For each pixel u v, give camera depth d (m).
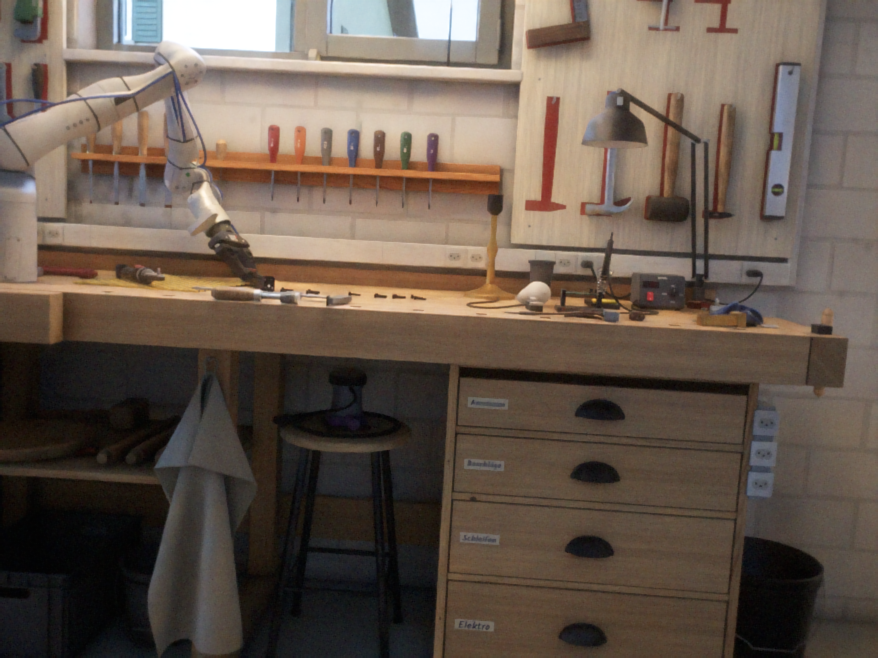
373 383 2.340
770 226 2.198
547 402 1.710
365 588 2.373
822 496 2.310
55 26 2.237
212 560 1.730
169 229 2.320
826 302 2.247
